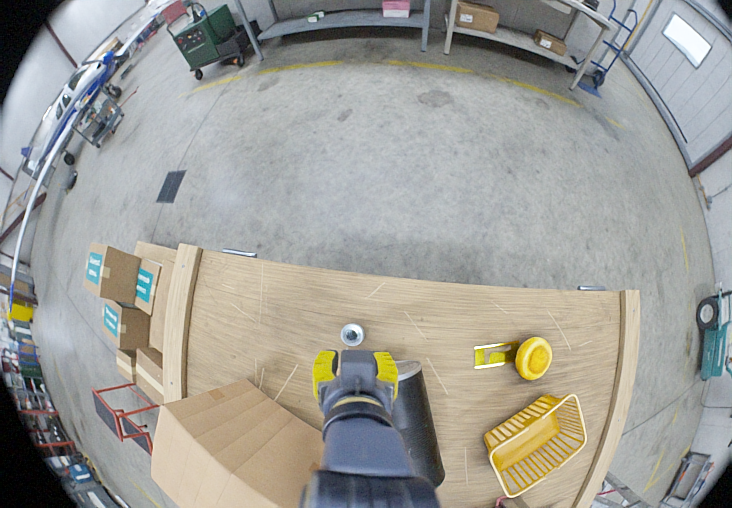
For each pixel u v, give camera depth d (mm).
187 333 355
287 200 1261
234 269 398
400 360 350
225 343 356
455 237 1178
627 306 334
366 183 1279
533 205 1226
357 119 1429
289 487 153
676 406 616
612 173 1313
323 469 71
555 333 350
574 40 1434
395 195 1253
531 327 357
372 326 368
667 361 815
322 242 1184
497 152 1337
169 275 752
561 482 234
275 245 1184
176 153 1457
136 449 646
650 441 582
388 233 1191
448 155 1328
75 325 935
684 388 654
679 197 1268
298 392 333
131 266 727
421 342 358
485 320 365
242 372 340
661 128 1630
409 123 1409
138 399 837
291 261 1157
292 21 1653
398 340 360
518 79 1604
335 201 1250
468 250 1156
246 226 1222
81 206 1442
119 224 1282
